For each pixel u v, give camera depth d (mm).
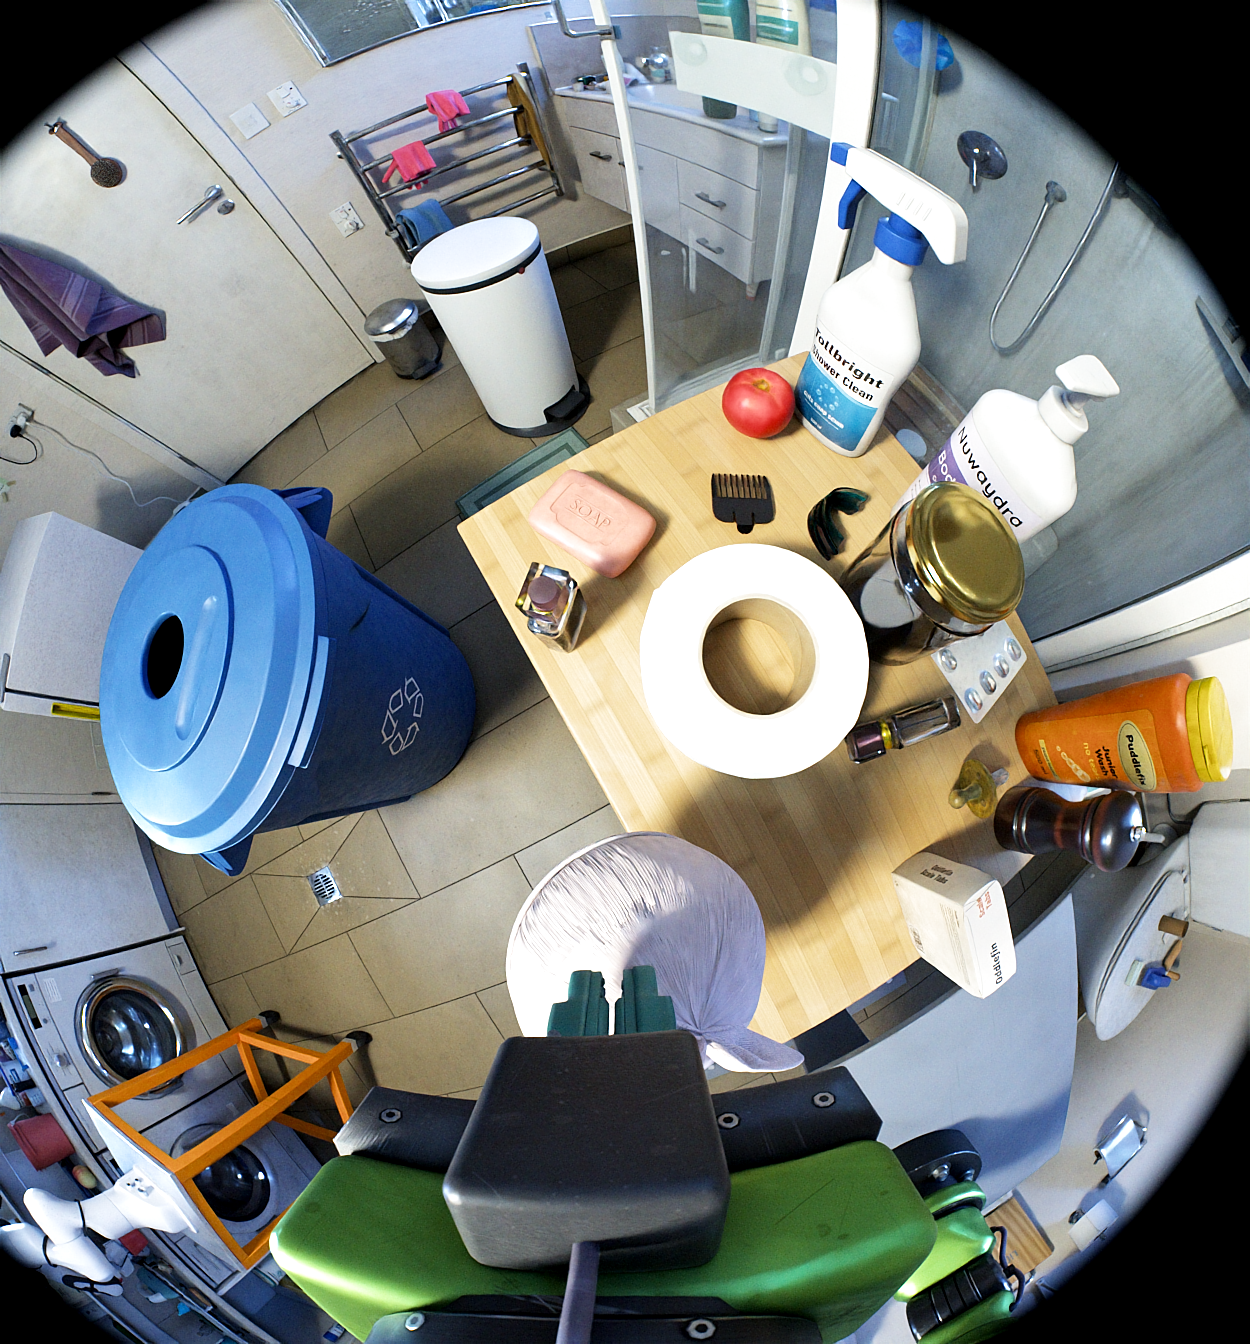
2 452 680
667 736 325
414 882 1202
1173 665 133
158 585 566
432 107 532
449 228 968
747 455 356
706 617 295
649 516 343
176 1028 1042
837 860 305
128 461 1161
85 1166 377
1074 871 788
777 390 301
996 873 268
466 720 1145
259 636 510
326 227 862
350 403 1486
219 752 505
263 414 1413
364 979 1198
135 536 1461
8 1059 447
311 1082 879
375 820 1246
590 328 1320
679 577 302
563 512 352
